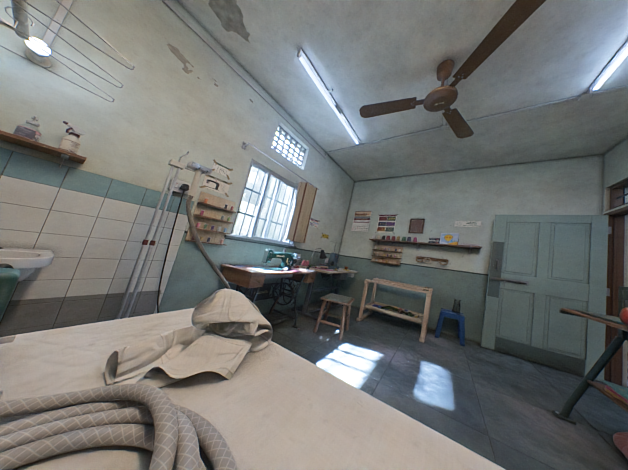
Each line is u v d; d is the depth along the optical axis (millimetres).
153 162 1226
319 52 1424
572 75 1345
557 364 1821
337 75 1586
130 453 137
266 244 2080
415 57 1368
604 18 1044
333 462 150
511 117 1761
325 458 152
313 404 205
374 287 2876
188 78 1326
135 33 1094
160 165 1257
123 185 1122
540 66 1316
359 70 1518
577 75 1340
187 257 1454
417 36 1242
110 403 163
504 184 2464
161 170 1264
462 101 1666
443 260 2611
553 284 1953
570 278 1908
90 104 993
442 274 2591
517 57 1282
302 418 186
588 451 937
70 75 933
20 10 516
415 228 2910
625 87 1366
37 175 887
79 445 133
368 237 3291
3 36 789
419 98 1695
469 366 1636
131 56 1092
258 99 1791
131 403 166
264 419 179
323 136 2432
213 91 1466
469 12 1094
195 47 1338
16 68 820
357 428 183
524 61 1300
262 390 214
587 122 1703
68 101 937
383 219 3222
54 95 903
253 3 1189
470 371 1556
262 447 154
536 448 914
